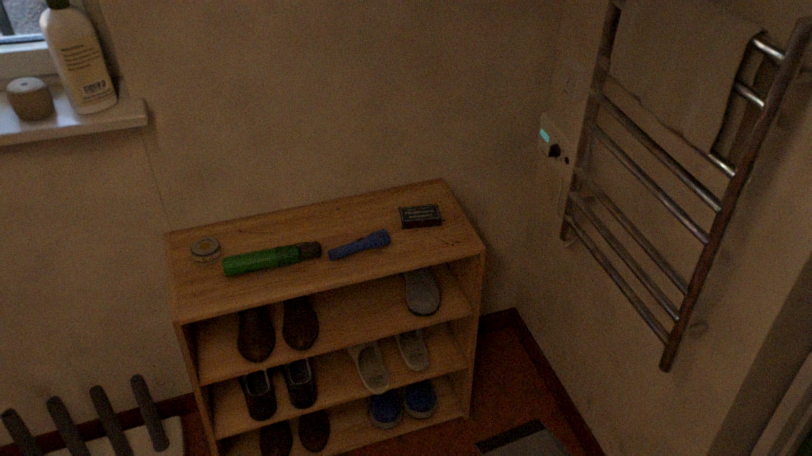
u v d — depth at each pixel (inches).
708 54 48.04
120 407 88.04
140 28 59.85
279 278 68.42
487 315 100.46
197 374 71.76
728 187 49.38
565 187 79.32
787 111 47.94
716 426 62.62
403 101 72.84
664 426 70.54
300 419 88.27
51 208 67.83
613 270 66.72
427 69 71.34
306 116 70.20
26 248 69.74
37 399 82.71
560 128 74.80
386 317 77.36
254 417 78.23
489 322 101.44
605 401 81.25
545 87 77.85
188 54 62.47
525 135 81.39
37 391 81.94
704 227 58.09
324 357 85.19
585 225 76.74
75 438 78.14
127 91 64.34
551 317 90.44
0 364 77.78
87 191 67.85
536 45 73.90
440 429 90.70
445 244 72.30
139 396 77.16
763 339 54.65
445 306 78.66
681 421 67.52
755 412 62.44
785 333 54.93
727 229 51.25
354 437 87.87
